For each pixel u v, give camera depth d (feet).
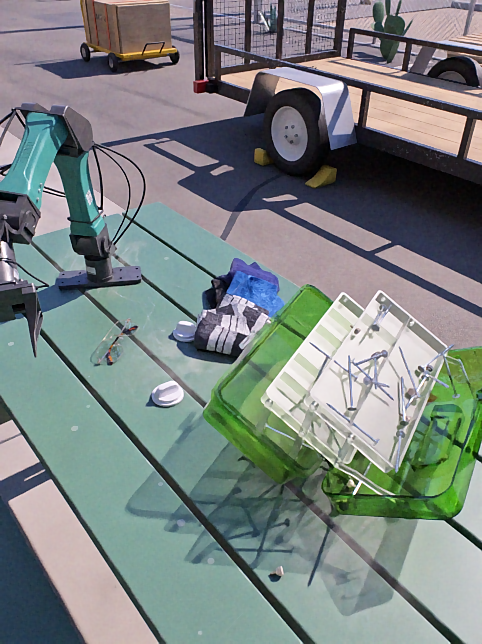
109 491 2.898
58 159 3.769
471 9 22.727
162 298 4.379
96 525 2.736
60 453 3.097
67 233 5.245
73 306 4.266
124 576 2.528
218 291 4.241
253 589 2.490
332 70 16.058
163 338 3.961
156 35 21.334
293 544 2.672
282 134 12.843
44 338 4.062
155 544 2.659
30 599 3.399
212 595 2.464
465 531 2.761
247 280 4.082
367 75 15.611
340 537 2.775
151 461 3.142
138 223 5.457
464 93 14.130
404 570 2.577
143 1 20.794
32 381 3.571
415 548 2.668
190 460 3.073
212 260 4.882
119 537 2.685
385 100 13.461
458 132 11.493
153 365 3.720
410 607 2.439
